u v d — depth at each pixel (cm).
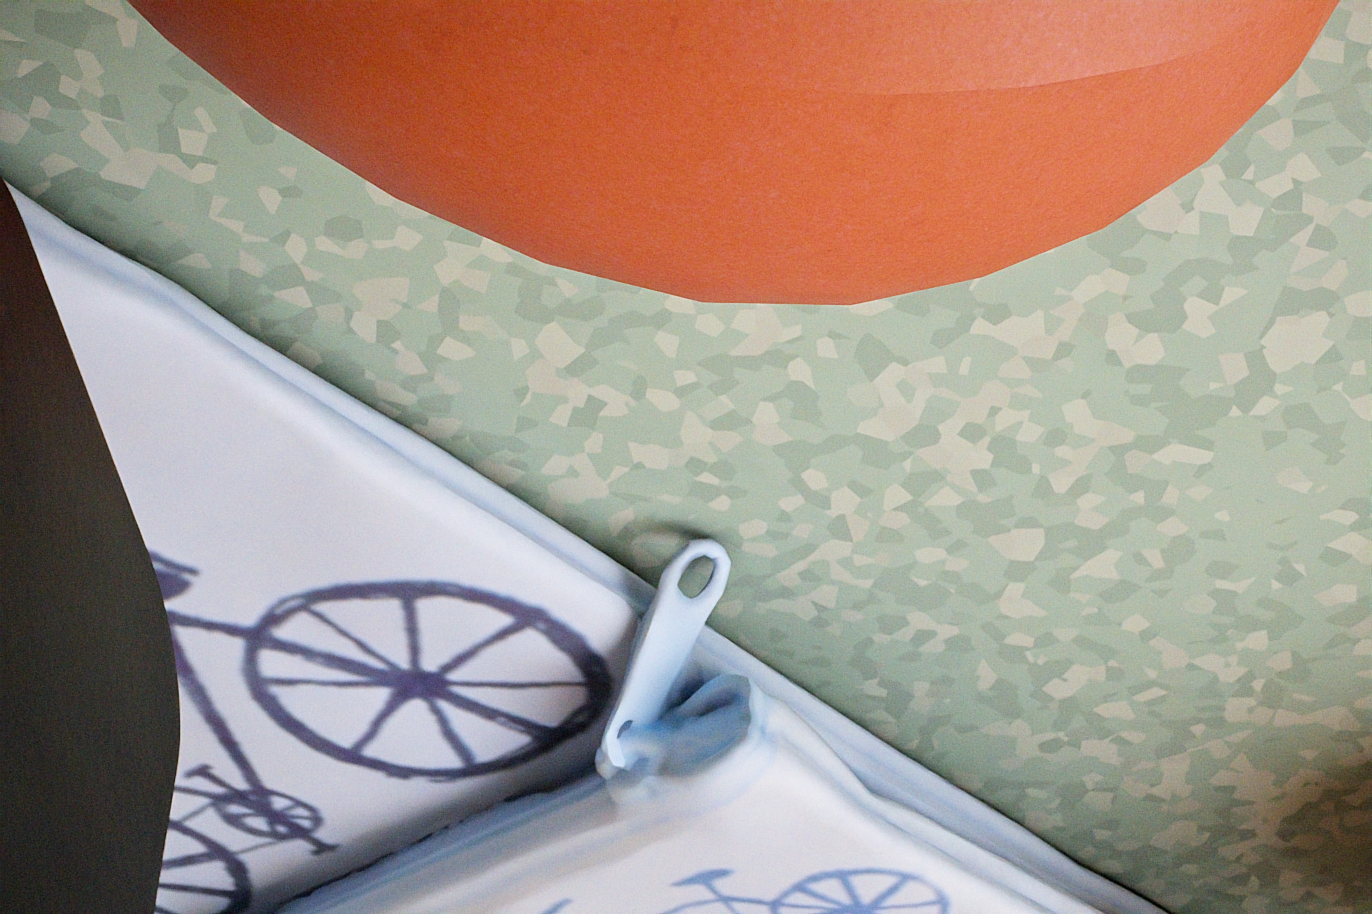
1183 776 25.1
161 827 6.9
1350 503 21.5
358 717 23.2
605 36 10.2
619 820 22.6
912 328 19.8
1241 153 18.2
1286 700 23.9
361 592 21.4
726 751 21.4
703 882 23.3
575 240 11.6
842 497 21.6
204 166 18.6
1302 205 18.6
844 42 10.1
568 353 20.2
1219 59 11.1
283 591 21.6
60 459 6.6
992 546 22.1
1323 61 17.5
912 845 23.0
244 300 19.8
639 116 10.5
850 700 24.1
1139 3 10.5
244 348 19.6
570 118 10.6
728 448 21.1
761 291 12.0
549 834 23.2
